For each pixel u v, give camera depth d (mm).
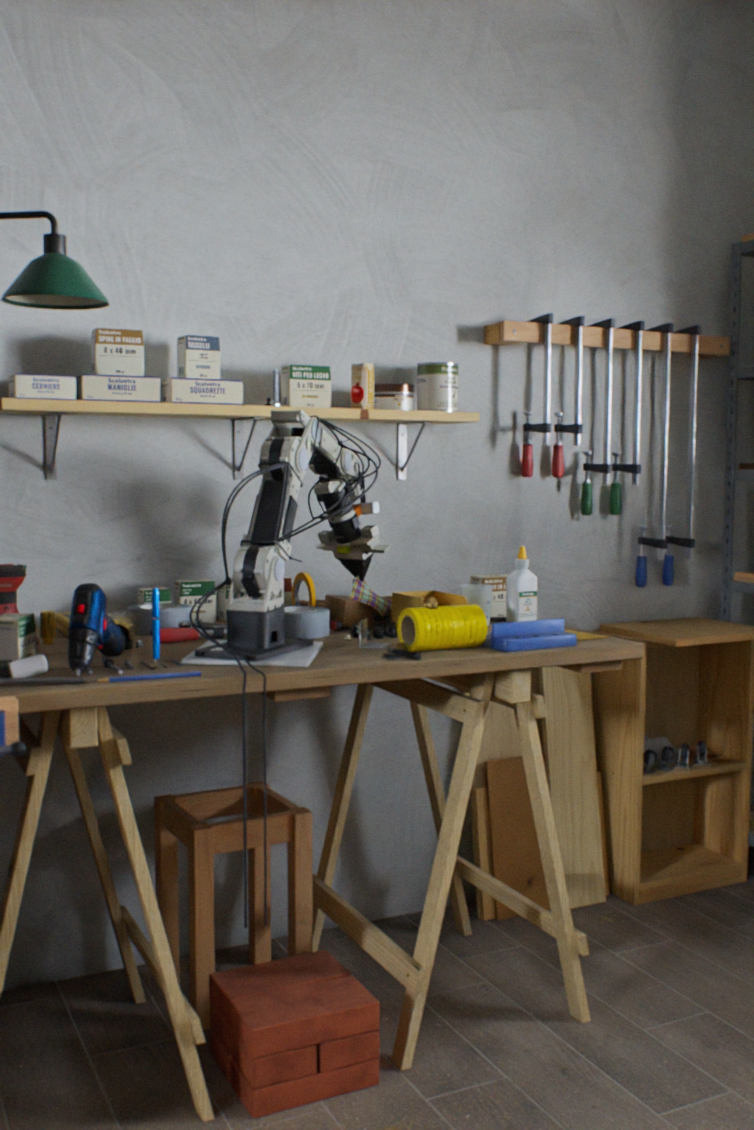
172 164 2420
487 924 2778
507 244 2810
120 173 2373
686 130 3025
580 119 2876
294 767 2668
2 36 2244
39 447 2347
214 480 2522
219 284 2487
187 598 2392
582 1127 1917
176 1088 2032
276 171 2525
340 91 2574
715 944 2663
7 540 2335
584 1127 1917
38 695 1668
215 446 2517
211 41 2435
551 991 2421
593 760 2938
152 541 2470
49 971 2447
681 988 2436
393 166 2653
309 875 2334
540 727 2929
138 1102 1985
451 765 2864
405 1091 2028
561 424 2879
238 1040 1998
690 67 3012
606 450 2860
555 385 2906
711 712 3154
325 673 1875
